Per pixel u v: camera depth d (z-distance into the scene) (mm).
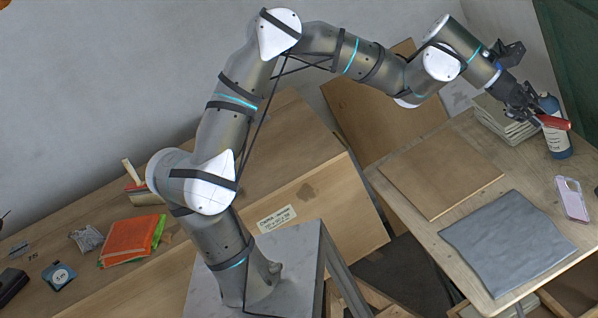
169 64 3183
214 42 3227
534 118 2518
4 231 3142
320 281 2469
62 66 3018
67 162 3150
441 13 3608
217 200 2201
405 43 3567
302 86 3452
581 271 3071
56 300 2685
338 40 2368
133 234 2773
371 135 3613
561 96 3035
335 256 2652
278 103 3191
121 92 3143
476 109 2990
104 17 3019
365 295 3085
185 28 3160
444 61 2391
